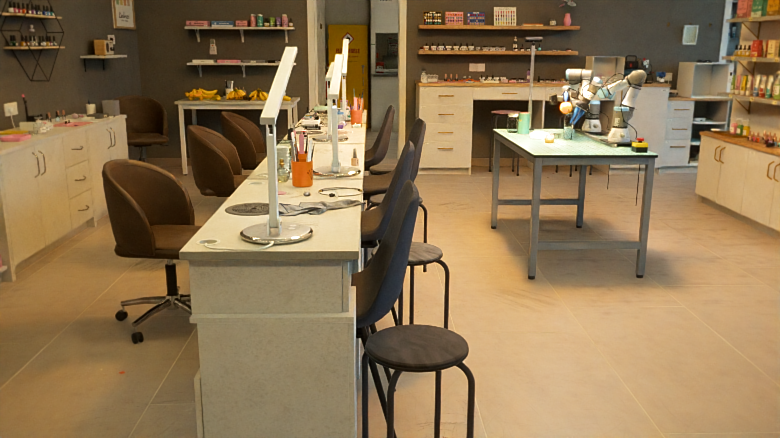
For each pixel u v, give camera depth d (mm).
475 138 7947
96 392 2772
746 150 5346
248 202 2477
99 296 3822
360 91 10984
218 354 1964
